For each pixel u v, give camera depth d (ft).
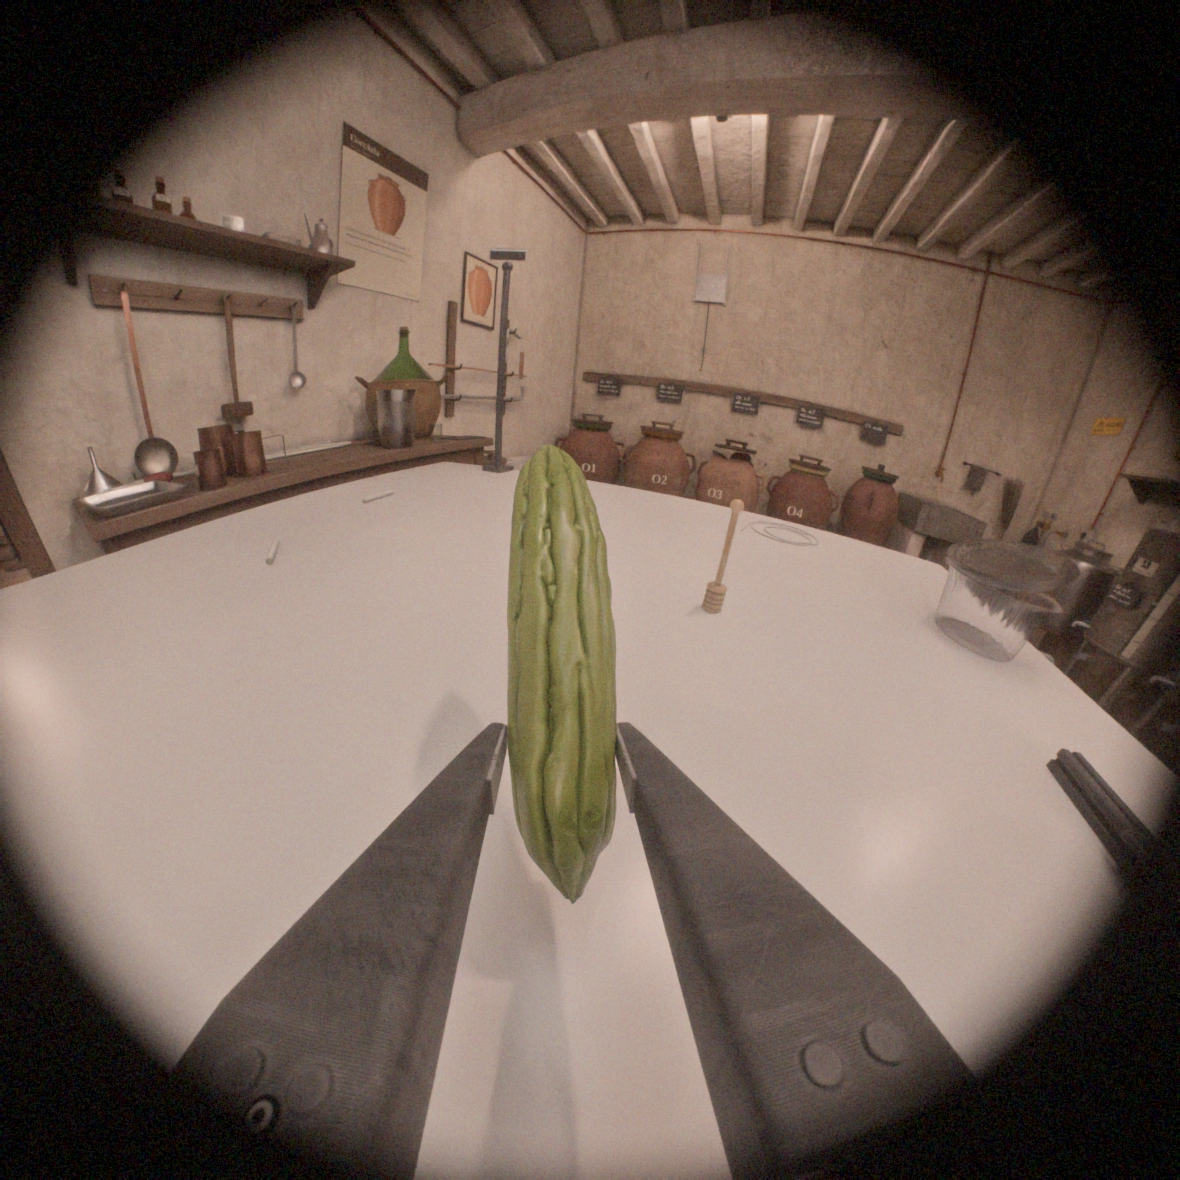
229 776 0.479
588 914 0.400
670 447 9.310
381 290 4.378
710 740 0.696
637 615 1.118
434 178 4.197
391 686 0.756
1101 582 4.078
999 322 5.607
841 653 0.994
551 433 10.733
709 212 6.978
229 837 0.390
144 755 0.455
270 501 2.591
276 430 3.809
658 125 4.514
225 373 2.977
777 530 2.175
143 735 0.489
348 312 4.090
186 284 2.260
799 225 6.572
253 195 2.384
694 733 0.712
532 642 0.361
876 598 1.387
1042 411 5.855
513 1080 0.225
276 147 2.309
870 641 1.064
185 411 2.724
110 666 0.615
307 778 0.519
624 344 10.028
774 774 0.617
